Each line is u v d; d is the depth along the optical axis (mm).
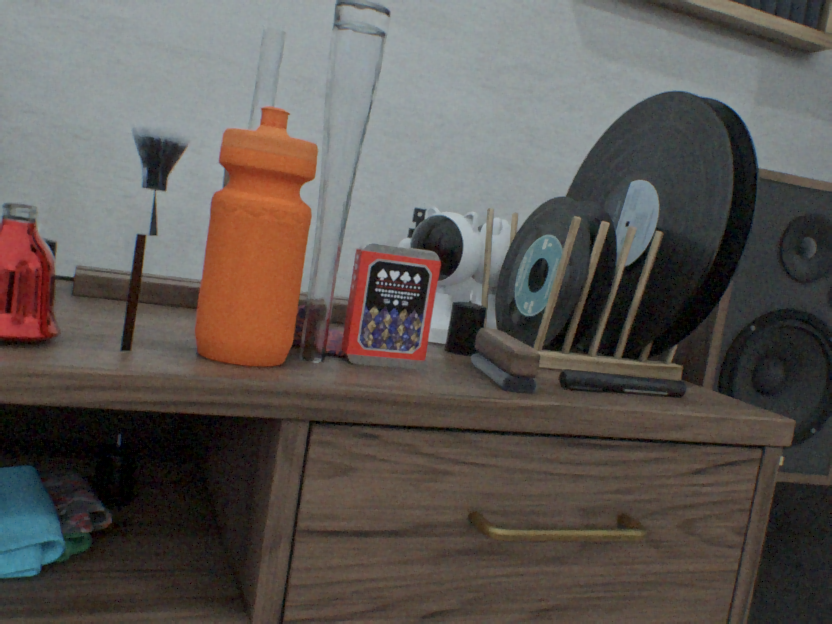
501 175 1132
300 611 598
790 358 1012
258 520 603
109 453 750
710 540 736
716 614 753
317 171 1036
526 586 669
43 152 918
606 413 667
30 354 526
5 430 891
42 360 515
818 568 1296
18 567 598
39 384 505
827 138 1340
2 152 903
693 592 738
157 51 946
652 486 702
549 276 853
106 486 751
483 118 1109
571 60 1145
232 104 985
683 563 728
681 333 833
